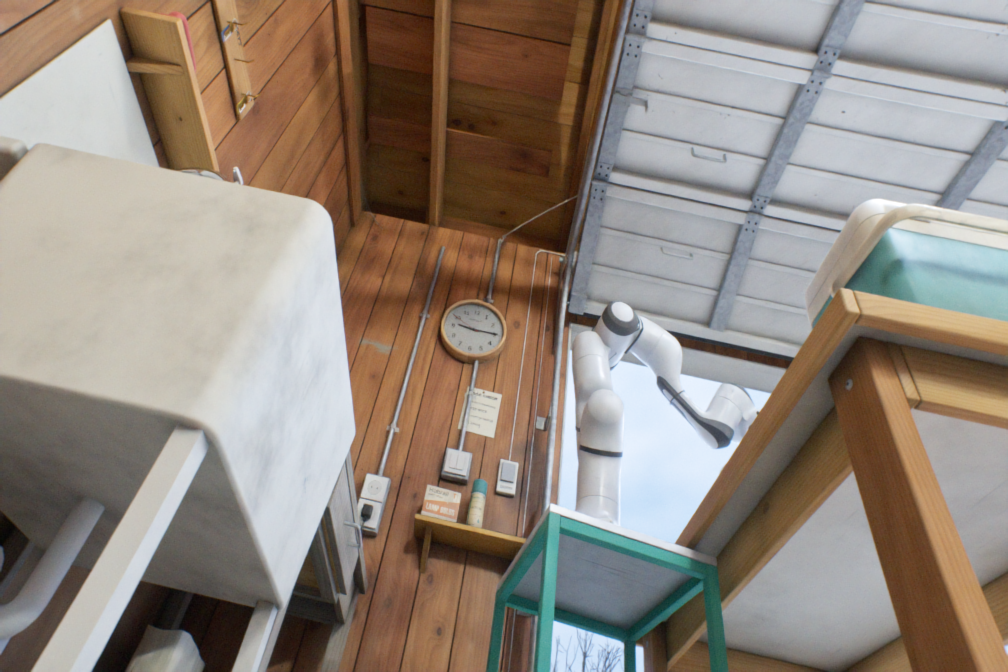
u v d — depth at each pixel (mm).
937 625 608
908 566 659
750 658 1561
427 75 2976
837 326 789
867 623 1357
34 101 1004
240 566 901
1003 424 758
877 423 748
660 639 1497
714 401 1693
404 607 1884
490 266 2906
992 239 998
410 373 2455
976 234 1002
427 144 2964
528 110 2988
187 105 1284
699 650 1559
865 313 770
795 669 1556
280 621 1071
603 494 1377
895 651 1374
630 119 2259
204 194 845
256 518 810
